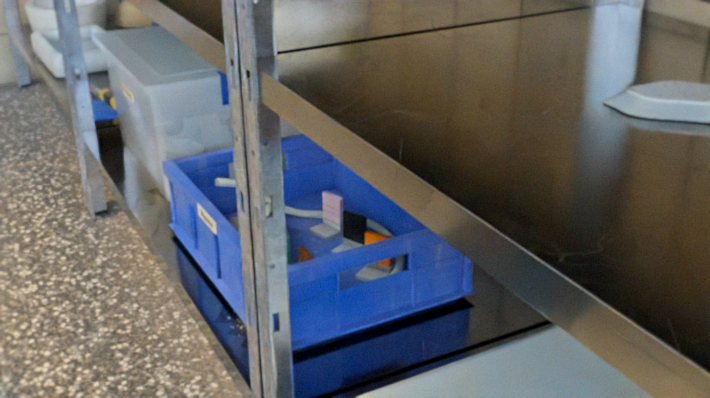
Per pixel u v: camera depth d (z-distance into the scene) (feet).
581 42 2.673
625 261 1.438
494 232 1.551
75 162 6.914
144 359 4.499
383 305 3.627
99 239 5.716
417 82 2.331
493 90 2.260
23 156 7.041
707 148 1.880
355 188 4.549
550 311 1.449
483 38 2.732
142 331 4.733
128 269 5.351
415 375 3.334
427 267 3.666
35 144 7.279
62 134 7.486
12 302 5.022
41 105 8.187
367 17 3.004
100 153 5.432
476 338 3.554
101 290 5.129
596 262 1.436
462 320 3.675
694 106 2.036
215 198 4.449
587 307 1.359
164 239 4.375
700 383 1.178
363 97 2.222
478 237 1.602
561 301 1.416
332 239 4.255
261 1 2.514
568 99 2.187
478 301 3.810
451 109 2.131
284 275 2.922
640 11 3.026
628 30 2.795
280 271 2.908
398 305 3.668
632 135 1.956
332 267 3.370
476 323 3.653
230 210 4.518
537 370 3.095
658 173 1.762
